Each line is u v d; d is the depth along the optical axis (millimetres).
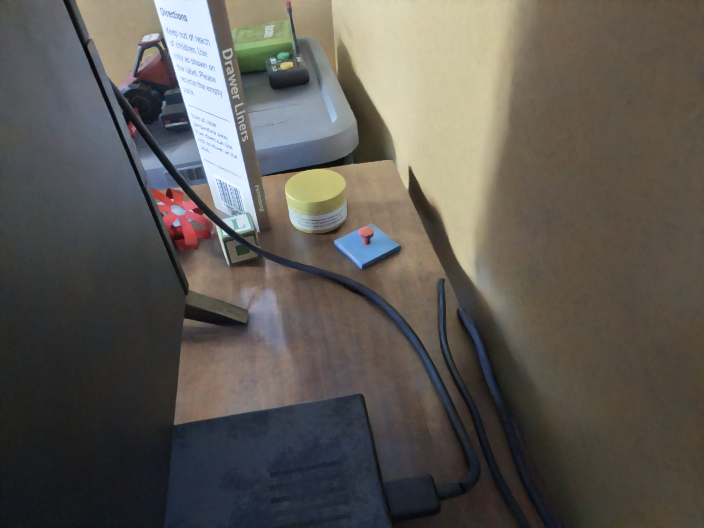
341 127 634
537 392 321
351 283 410
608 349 234
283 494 247
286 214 501
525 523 263
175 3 361
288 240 468
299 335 378
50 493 134
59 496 138
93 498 157
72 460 148
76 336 164
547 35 246
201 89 404
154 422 224
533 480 285
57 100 180
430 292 405
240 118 400
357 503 242
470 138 371
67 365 154
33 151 156
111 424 179
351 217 491
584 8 214
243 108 398
